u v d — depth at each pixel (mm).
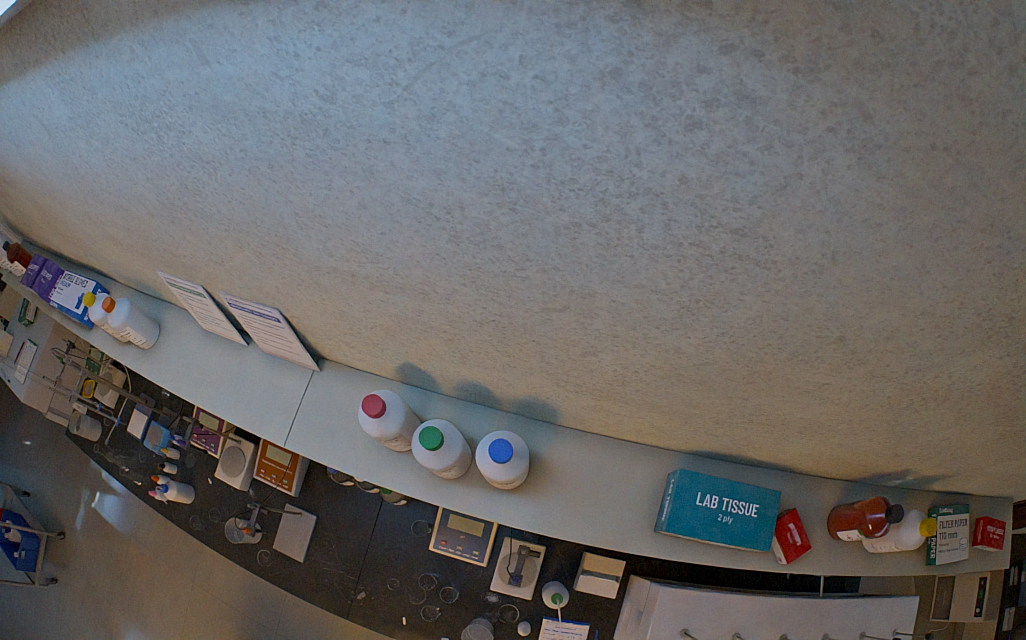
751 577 1278
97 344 848
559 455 784
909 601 883
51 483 1994
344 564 1289
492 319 484
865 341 329
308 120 272
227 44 214
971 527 666
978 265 207
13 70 219
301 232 419
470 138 262
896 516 551
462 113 245
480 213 327
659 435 722
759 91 180
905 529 574
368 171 311
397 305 518
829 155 196
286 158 315
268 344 807
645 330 420
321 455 769
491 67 211
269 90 250
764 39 156
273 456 1378
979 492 676
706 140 218
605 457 783
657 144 230
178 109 276
